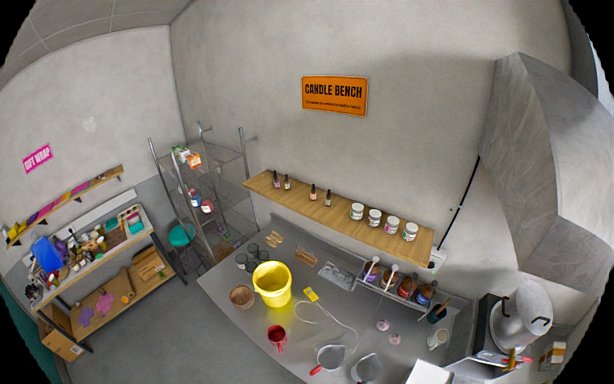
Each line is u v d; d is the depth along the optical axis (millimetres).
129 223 1267
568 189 84
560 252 85
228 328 1408
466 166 518
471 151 489
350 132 754
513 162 222
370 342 662
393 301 829
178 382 866
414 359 548
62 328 558
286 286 777
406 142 629
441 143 549
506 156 256
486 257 553
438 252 666
